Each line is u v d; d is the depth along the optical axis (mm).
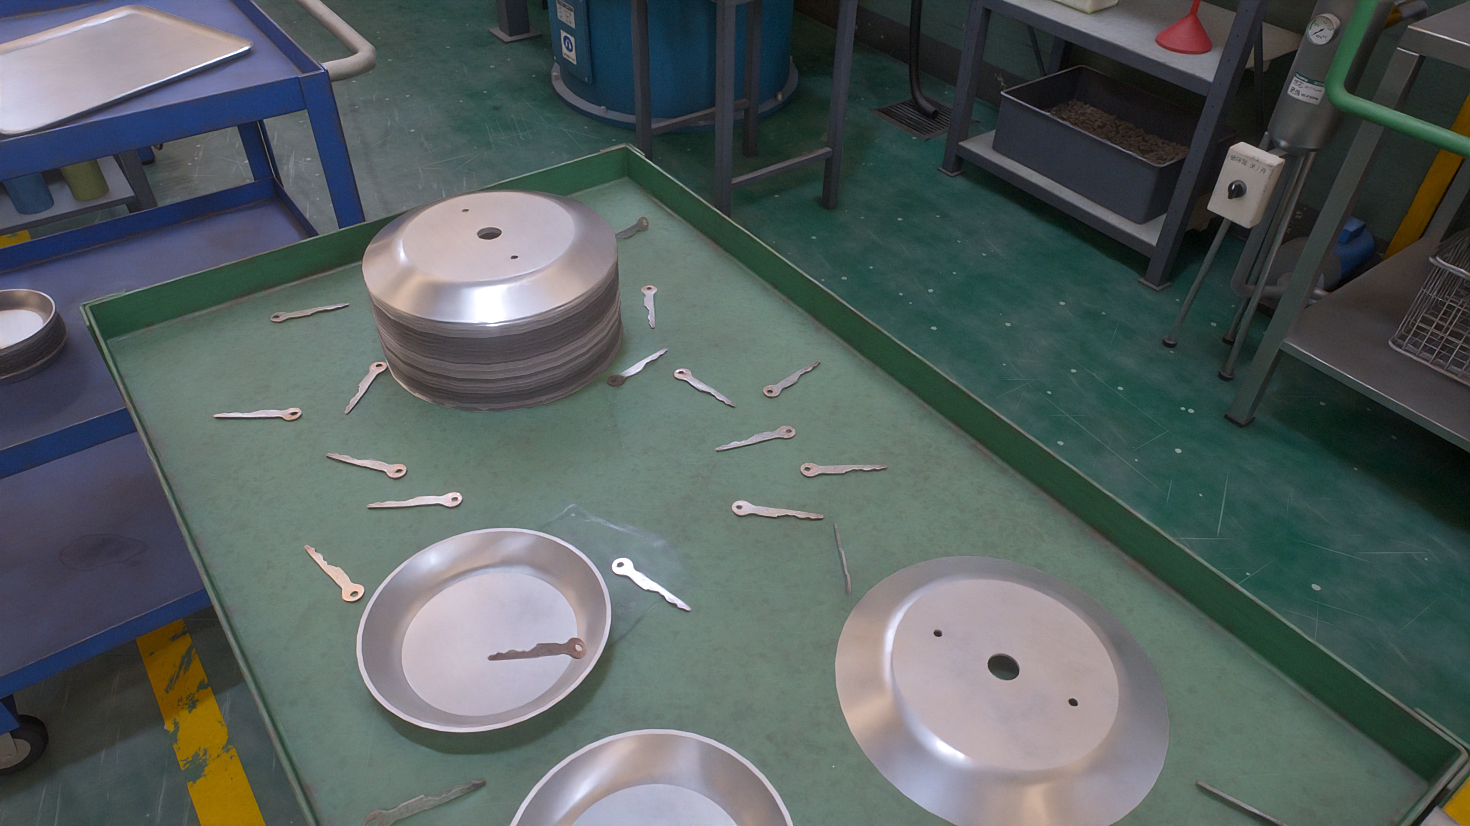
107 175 2092
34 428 1182
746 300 843
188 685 1518
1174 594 617
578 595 599
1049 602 592
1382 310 1969
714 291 852
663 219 939
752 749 531
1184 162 2217
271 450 692
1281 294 2097
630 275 867
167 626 1598
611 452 700
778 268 839
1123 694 547
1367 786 524
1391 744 534
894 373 764
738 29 2852
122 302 769
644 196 971
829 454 704
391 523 645
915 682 548
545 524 647
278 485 667
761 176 2437
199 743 1447
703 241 912
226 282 810
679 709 548
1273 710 557
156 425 708
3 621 1358
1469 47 1472
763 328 814
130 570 1430
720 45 2158
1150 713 547
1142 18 2368
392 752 524
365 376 752
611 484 676
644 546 635
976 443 715
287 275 838
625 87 2927
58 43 1207
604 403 739
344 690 552
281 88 1075
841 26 2341
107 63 1167
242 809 1375
